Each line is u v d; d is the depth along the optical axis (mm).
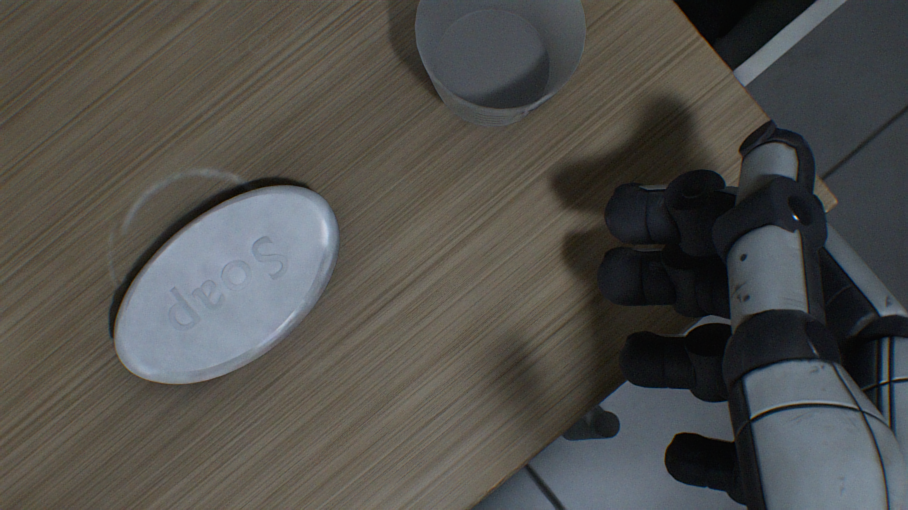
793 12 1591
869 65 1593
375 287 656
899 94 1591
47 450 646
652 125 665
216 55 665
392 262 657
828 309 500
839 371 456
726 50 1586
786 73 1591
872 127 1587
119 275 654
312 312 654
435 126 663
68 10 665
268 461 647
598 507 1541
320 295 645
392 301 655
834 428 439
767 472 441
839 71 1592
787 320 462
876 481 430
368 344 653
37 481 644
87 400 648
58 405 648
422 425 650
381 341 653
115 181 658
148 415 648
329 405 650
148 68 664
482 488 648
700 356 586
